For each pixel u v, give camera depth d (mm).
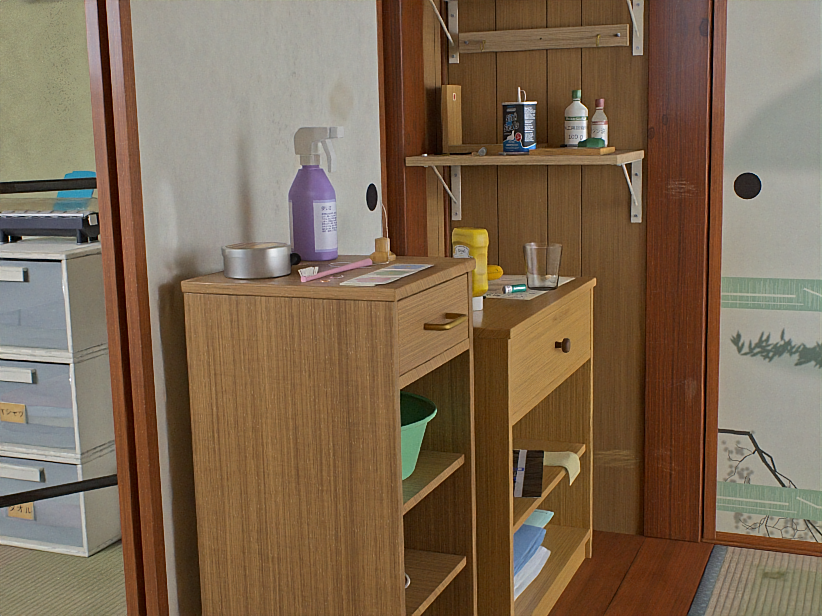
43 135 3080
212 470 1684
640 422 2581
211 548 1708
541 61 2531
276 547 1663
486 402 1898
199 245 1773
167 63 1674
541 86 2540
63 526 2707
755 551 2513
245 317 1619
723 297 2480
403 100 2397
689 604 2253
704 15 2376
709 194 2481
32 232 2663
